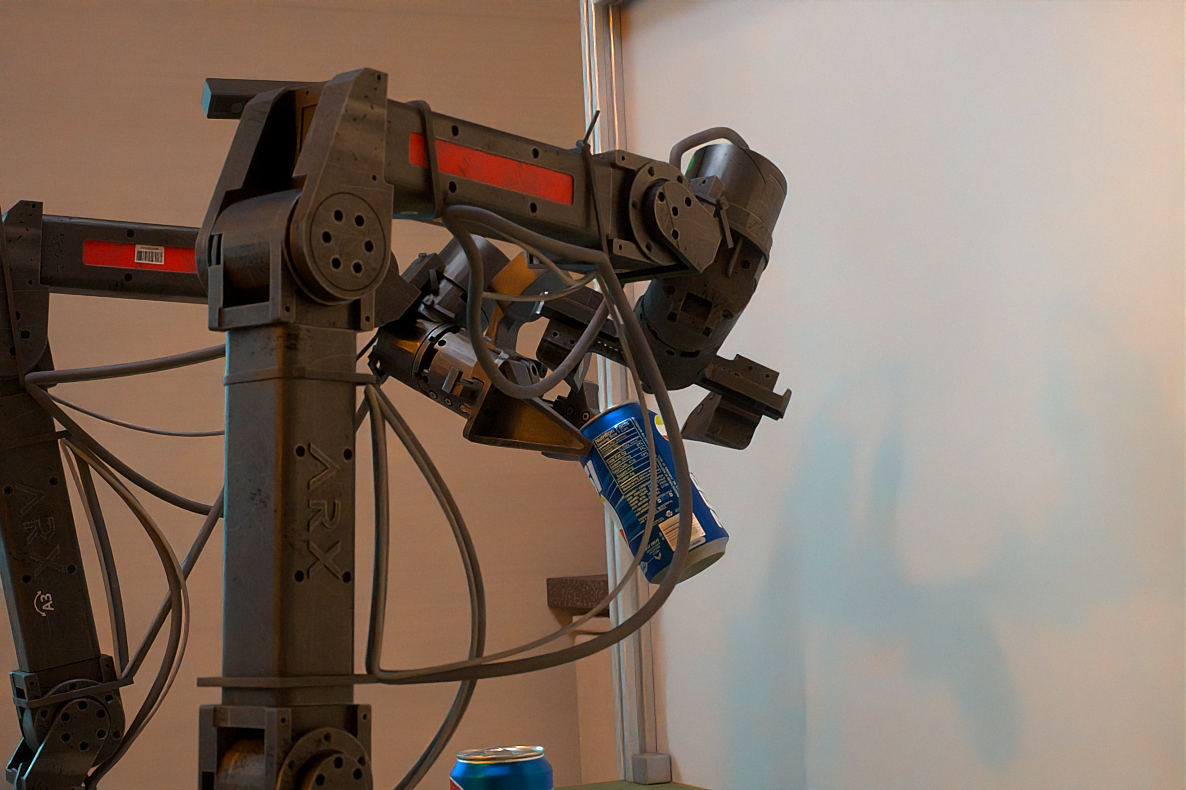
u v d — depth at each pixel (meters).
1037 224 1.624
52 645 1.506
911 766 1.787
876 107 1.810
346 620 1.107
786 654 1.958
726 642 2.054
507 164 1.212
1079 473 1.587
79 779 1.495
